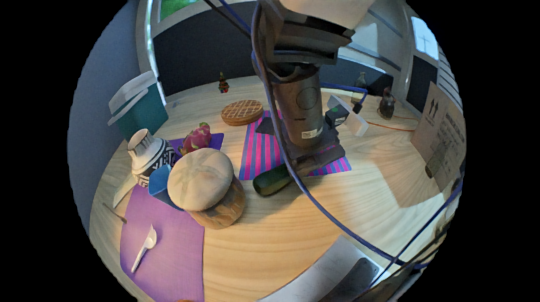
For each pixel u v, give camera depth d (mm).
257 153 344
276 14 51
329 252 143
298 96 115
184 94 936
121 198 189
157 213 200
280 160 321
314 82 106
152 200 224
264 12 59
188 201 119
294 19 51
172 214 207
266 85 108
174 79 805
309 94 114
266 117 467
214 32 610
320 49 88
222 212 152
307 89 109
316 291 88
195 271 119
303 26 55
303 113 132
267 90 114
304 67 109
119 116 256
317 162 177
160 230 168
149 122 447
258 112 451
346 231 89
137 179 180
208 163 154
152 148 214
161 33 452
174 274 97
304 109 127
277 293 96
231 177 154
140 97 345
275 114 126
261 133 410
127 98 272
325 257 137
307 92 111
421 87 420
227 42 690
